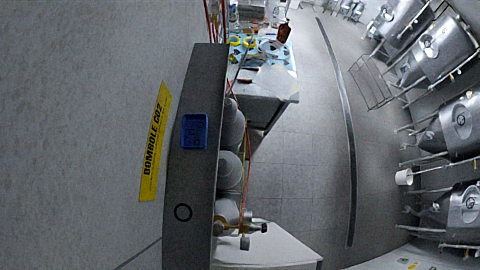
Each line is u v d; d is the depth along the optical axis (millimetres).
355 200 1753
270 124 1592
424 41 947
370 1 2131
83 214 129
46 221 75
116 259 174
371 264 1349
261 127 1773
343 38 2542
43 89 75
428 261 687
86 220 132
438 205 882
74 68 106
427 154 1681
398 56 2249
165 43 310
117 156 205
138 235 253
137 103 248
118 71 182
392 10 1371
